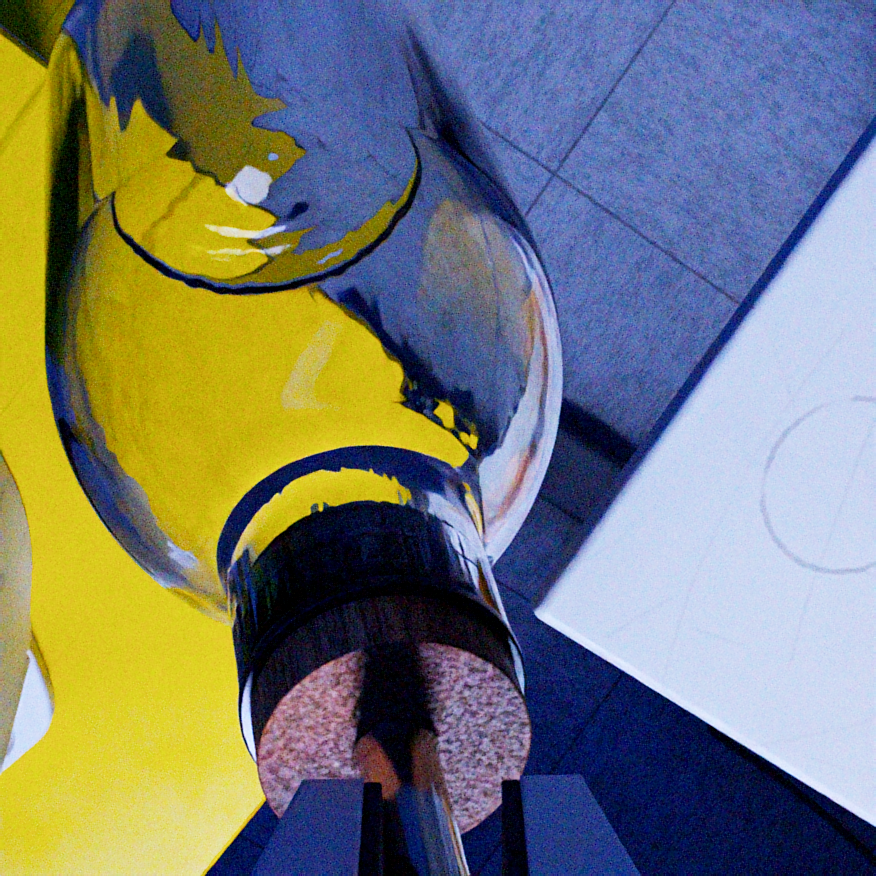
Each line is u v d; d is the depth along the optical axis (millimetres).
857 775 717
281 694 233
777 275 660
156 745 647
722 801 1763
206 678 644
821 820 1787
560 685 1704
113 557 627
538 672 1697
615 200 1594
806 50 1587
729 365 664
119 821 652
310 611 238
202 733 649
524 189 1579
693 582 684
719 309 1635
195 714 647
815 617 696
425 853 218
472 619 241
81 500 620
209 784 654
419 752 233
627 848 1760
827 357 670
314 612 239
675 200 1603
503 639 246
